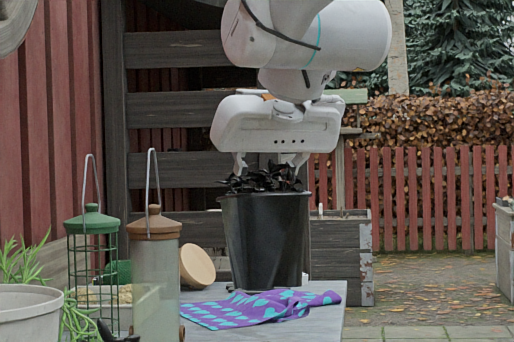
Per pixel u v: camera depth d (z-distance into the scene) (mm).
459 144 9919
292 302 1835
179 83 3696
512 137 9828
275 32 1260
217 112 1498
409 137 9949
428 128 10103
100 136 2556
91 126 2515
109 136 2555
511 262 6701
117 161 2555
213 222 2555
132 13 2944
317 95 1478
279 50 1283
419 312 6527
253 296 1936
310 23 1274
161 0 2740
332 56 1326
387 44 1354
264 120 1497
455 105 9946
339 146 9037
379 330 5988
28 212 2015
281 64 1308
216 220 2554
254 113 1471
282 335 1688
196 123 2550
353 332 5947
